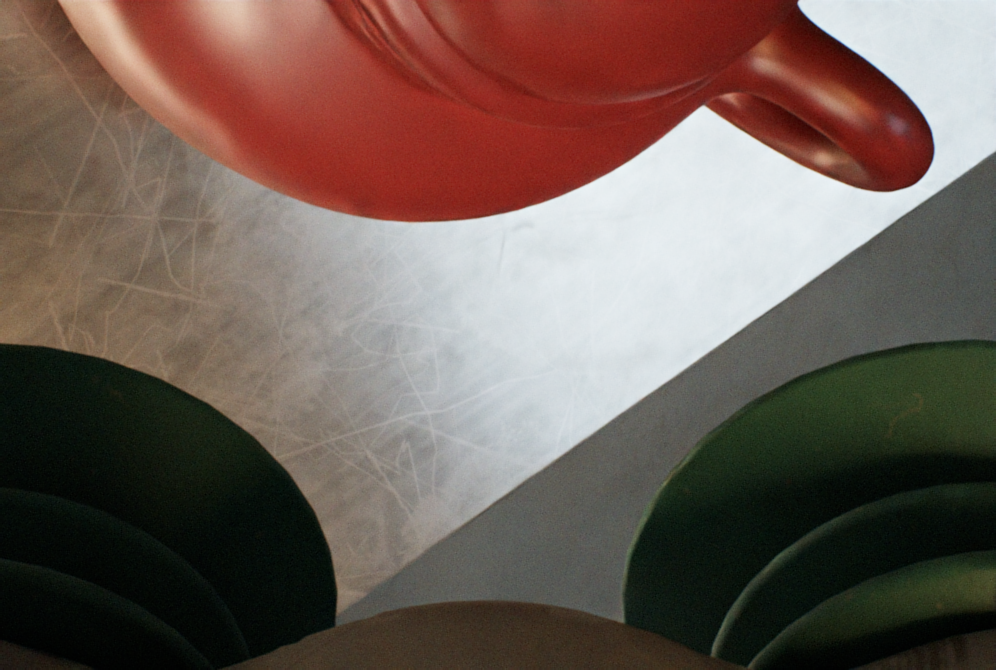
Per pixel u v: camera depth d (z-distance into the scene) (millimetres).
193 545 102
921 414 100
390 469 284
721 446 103
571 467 1505
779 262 310
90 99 242
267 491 104
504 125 217
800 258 312
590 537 1538
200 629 99
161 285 256
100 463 100
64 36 238
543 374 293
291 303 267
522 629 87
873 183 249
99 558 96
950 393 100
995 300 1693
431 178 219
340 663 87
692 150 294
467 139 216
